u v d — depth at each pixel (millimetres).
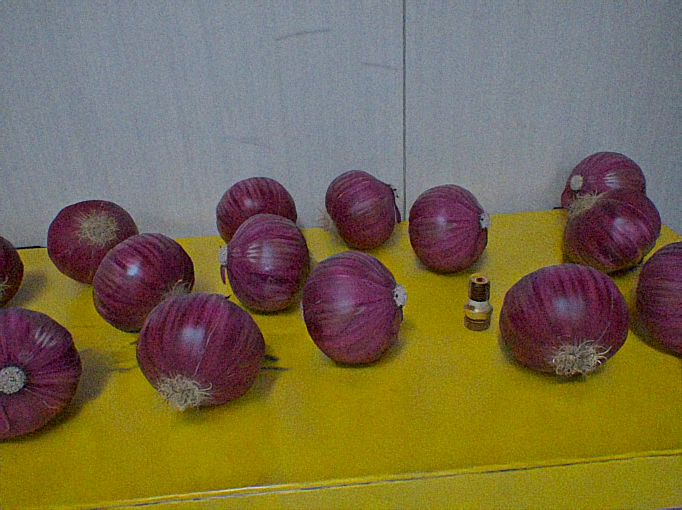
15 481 325
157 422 362
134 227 533
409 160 610
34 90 551
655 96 598
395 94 578
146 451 341
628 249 457
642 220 455
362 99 578
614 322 342
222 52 548
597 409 353
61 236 496
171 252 431
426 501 327
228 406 373
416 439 338
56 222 503
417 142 602
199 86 560
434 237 479
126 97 560
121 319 420
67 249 494
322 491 317
